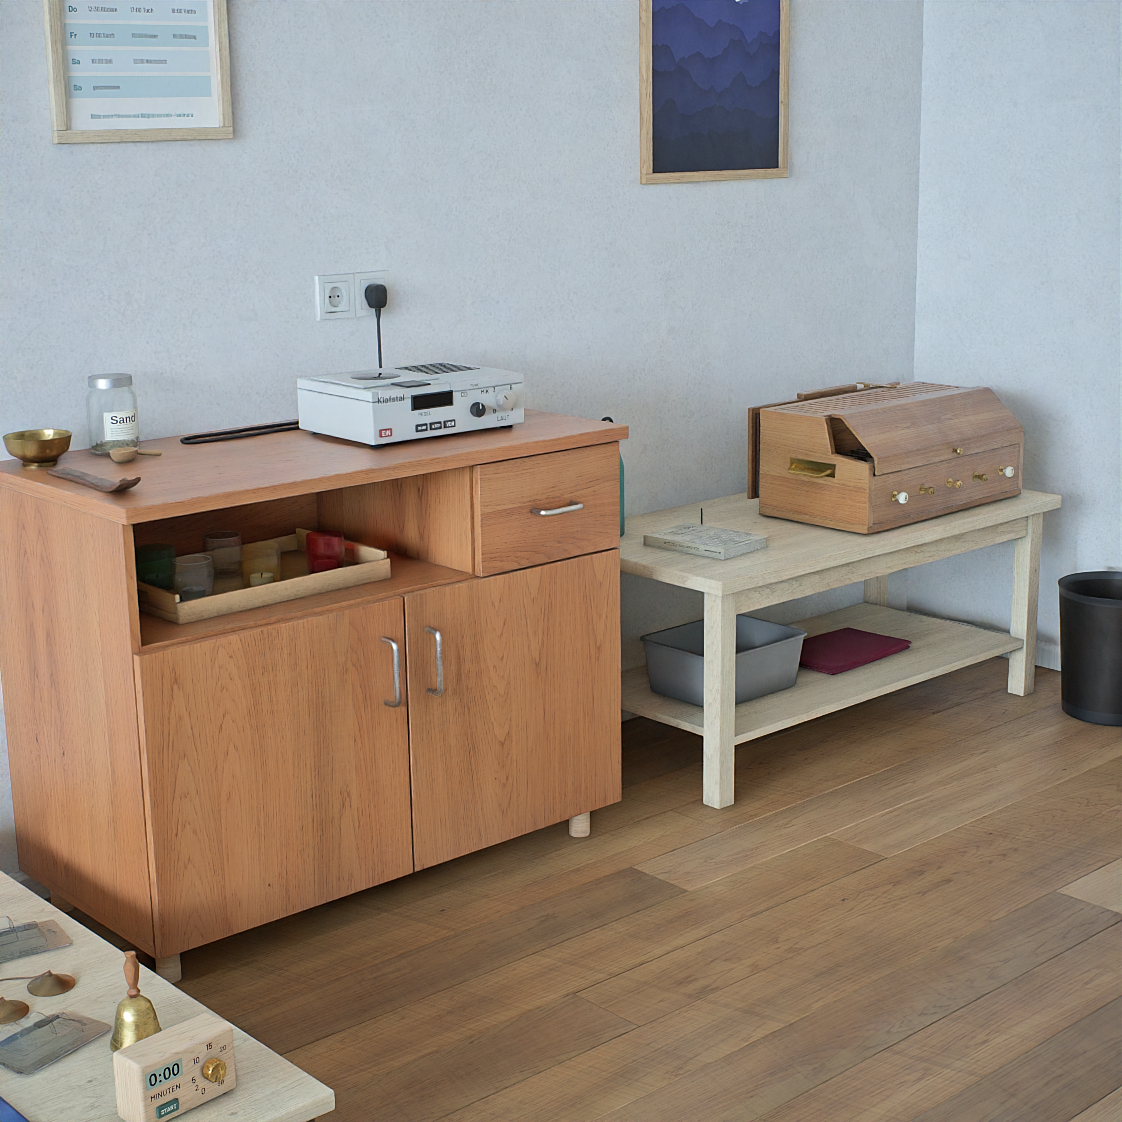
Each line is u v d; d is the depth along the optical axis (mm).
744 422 4318
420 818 3170
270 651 2900
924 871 3339
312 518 3504
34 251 3063
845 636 4270
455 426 3210
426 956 3027
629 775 3848
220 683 2847
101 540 2764
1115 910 3161
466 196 3654
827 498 3902
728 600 3564
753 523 3987
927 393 4191
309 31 3347
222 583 3102
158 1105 2134
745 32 4090
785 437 3958
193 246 3263
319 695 2980
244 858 2934
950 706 4262
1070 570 4464
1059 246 4333
